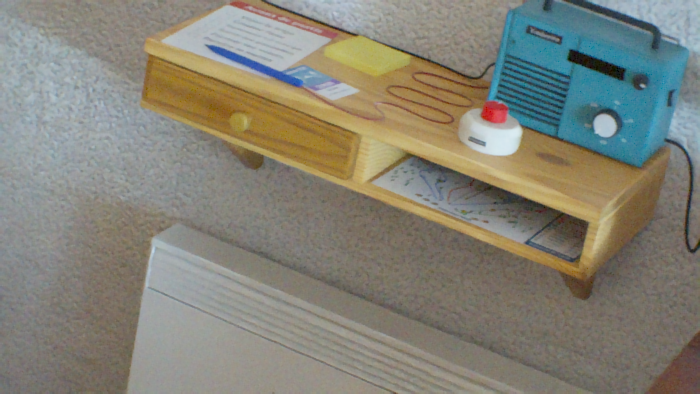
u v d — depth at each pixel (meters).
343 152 2.406
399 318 2.697
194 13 2.744
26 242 2.992
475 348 2.663
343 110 2.392
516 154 2.377
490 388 2.610
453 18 2.573
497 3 2.540
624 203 2.364
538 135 2.443
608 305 2.593
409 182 2.454
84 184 2.912
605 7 2.408
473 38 2.569
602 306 2.597
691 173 2.449
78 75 2.861
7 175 2.972
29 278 3.010
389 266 2.723
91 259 2.946
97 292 2.959
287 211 2.770
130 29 2.798
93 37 2.830
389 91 2.472
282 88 2.422
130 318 2.946
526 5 2.442
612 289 2.584
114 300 2.949
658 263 2.544
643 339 2.584
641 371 2.599
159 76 2.492
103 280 2.947
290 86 2.432
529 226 2.406
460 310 2.693
